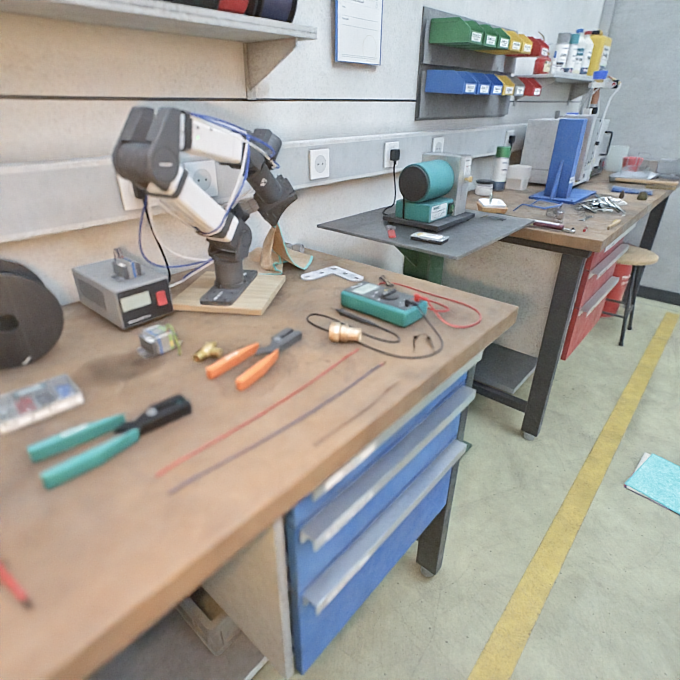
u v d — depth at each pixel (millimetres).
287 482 530
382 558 936
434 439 953
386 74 1575
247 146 899
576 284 1607
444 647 1206
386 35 1516
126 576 424
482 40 1653
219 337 852
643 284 3346
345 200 1613
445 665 1168
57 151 907
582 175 2189
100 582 418
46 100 869
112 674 985
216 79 1113
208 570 461
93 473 540
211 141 848
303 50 1282
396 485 873
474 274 1920
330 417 639
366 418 637
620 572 1402
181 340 841
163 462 557
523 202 2009
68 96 904
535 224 1603
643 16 2860
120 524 475
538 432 1920
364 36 1411
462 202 1456
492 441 1940
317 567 728
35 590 412
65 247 971
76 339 842
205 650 1027
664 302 3291
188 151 820
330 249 1633
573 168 1979
